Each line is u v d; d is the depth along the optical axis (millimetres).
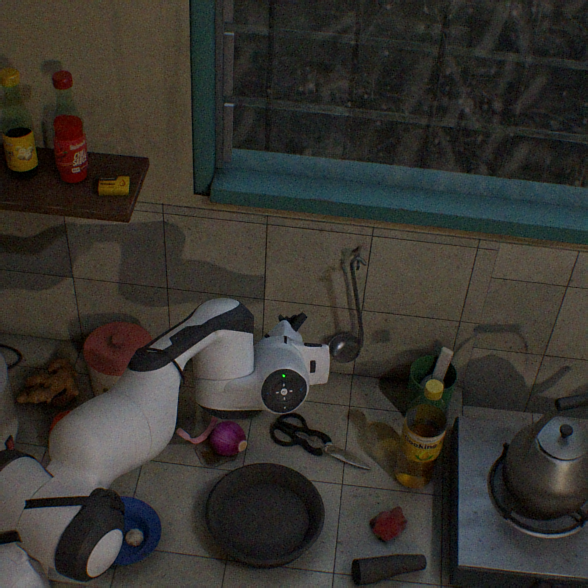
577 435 1716
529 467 1716
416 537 1857
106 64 1653
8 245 1978
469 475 1851
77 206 1677
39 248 1974
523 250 1832
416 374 2042
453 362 2071
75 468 1225
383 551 1833
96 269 1998
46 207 1675
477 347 2031
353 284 1876
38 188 1707
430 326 2003
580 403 1632
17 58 1663
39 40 1633
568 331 1968
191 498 1897
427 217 1785
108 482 1252
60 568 1184
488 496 1819
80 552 1169
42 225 1928
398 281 1925
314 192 1801
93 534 1177
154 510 1837
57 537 1178
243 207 1845
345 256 1895
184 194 1839
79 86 1691
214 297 2016
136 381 1333
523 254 1839
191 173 1801
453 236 1832
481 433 1923
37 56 1656
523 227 1775
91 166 1756
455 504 1813
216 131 1781
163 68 1647
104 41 1621
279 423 2027
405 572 1784
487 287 1909
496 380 2096
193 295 2019
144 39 1610
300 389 1478
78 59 1652
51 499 1194
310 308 2007
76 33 1616
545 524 1777
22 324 2146
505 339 2005
